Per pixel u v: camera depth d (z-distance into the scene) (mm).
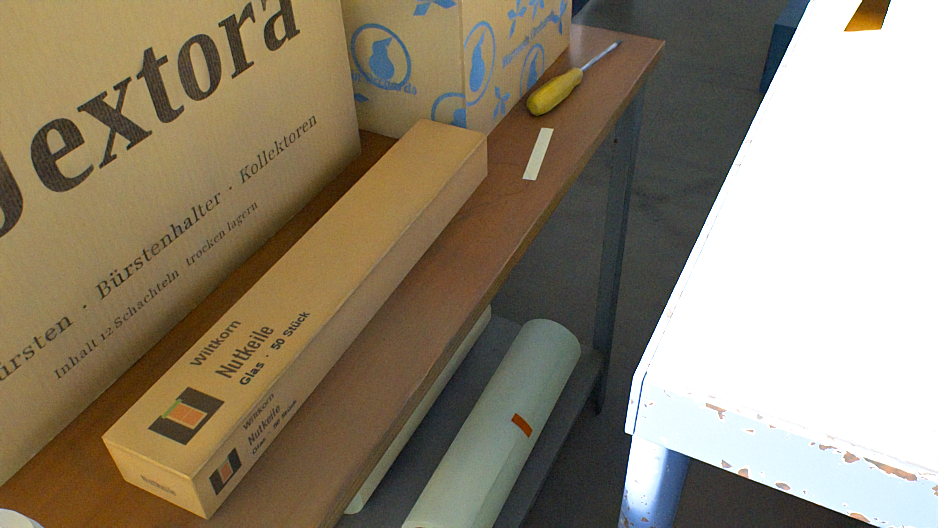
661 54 1049
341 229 691
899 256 415
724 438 376
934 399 362
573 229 1920
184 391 560
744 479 1060
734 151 2148
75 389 600
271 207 751
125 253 605
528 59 934
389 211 708
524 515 1197
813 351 386
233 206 701
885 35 609
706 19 2749
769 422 358
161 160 611
